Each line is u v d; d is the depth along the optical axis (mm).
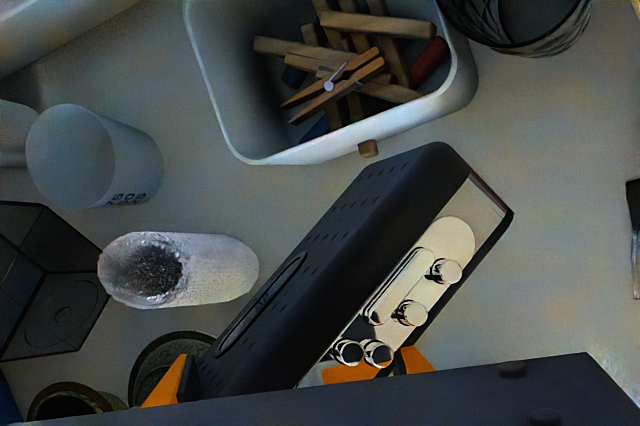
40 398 511
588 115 540
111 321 630
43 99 607
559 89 541
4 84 611
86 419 159
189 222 604
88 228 619
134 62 590
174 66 585
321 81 520
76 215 619
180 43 581
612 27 528
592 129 541
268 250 597
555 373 175
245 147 521
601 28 529
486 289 573
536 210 557
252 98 543
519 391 167
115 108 599
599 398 163
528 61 541
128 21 585
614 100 536
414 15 546
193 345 611
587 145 544
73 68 599
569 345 569
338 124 545
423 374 176
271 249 596
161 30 582
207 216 601
